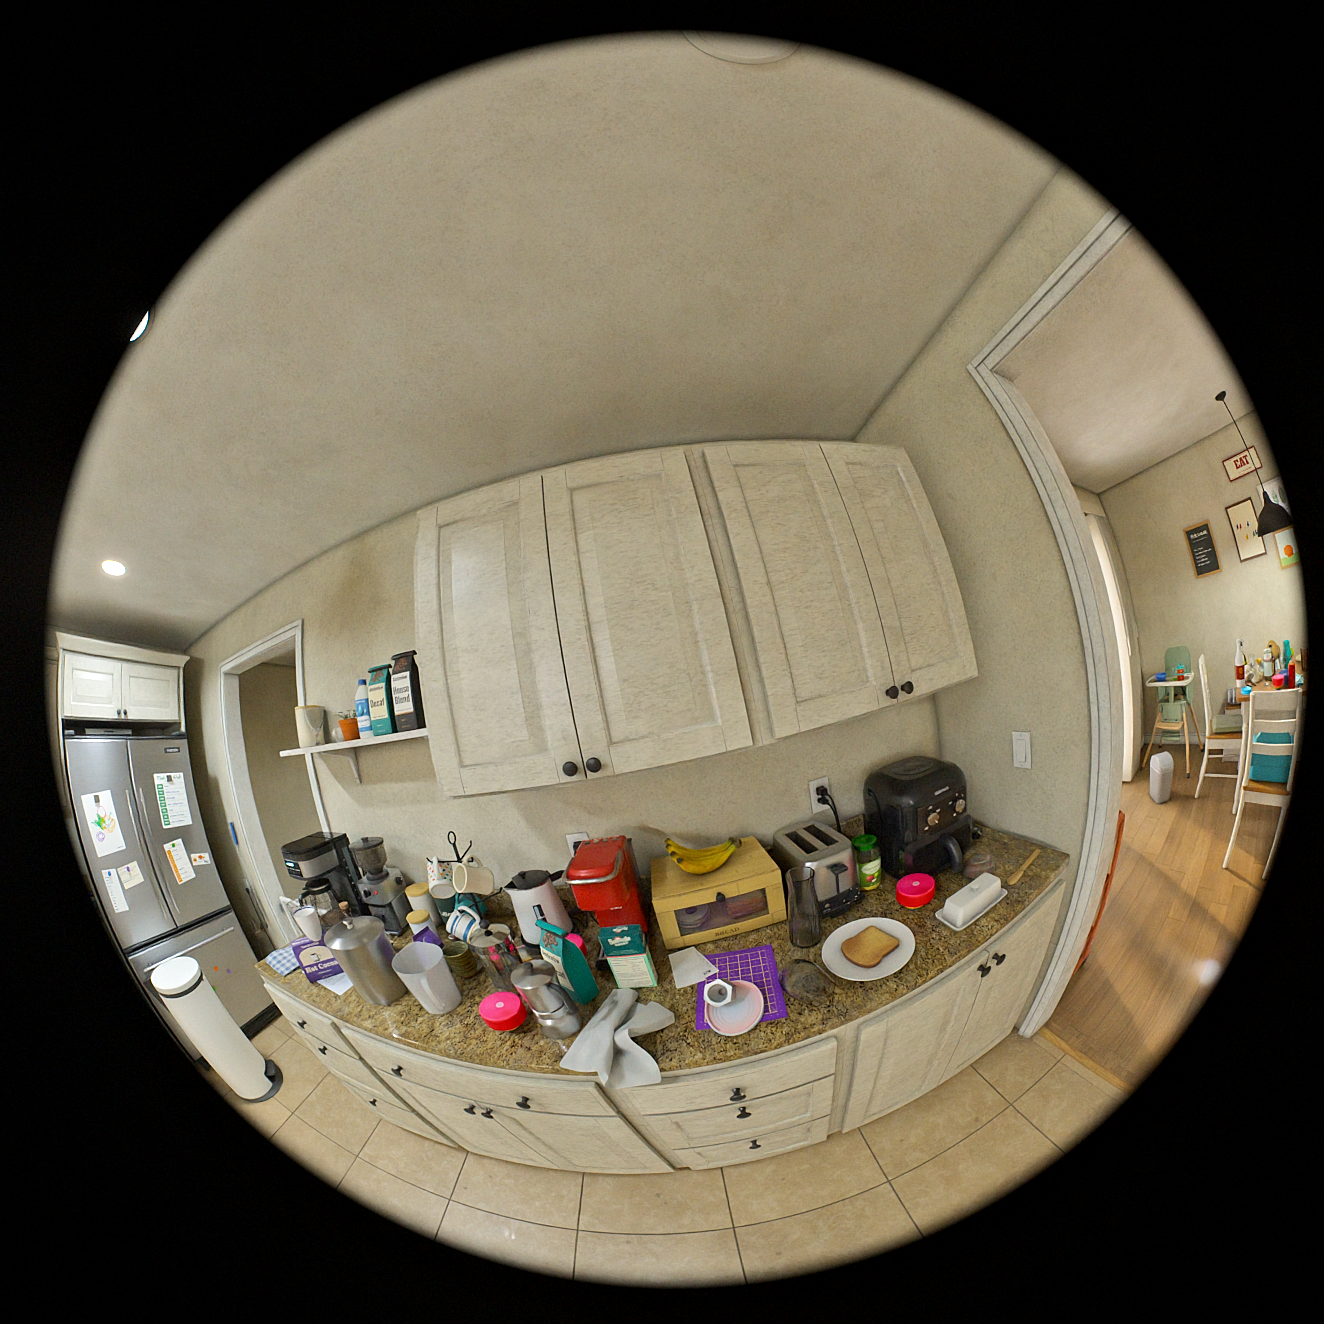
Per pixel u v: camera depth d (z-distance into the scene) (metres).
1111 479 1.165
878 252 0.353
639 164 0.181
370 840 0.815
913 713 1.104
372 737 0.789
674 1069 0.347
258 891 0.773
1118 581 1.212
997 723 0.807
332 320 0.257
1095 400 0.535
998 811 0.788
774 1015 0.430
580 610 0.734
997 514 0.672
